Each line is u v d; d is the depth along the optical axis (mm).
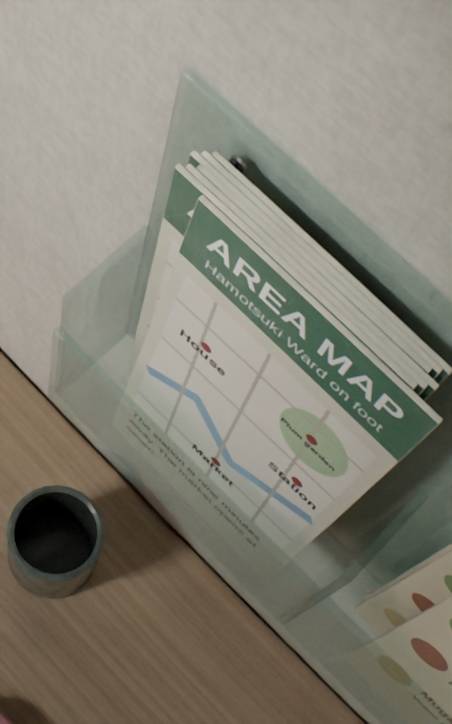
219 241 379
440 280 340
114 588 736
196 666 711
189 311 423
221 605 729
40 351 745
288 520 458
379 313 354
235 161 383
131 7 388
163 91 406
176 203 395
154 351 466
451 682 426
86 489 768
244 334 401
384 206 341
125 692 704
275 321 379
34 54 472
